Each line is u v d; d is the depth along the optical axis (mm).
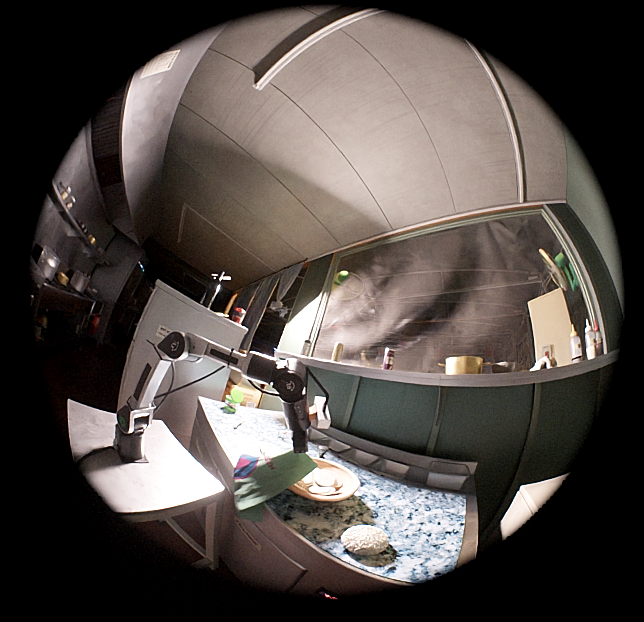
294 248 2046
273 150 967
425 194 1005
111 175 505
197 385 823
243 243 2184
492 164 545
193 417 744
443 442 542
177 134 704
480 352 3825
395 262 2302
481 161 578
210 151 952
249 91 497
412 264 2263
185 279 4605
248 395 1362
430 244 1807
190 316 861
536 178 369
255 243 2128
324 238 1769
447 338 4257
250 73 357
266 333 8605
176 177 1191
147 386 223
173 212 1759
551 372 204
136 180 643
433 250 1874
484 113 281
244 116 686
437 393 708
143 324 627
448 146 618
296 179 1193
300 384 296
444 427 586
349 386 1069
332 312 4858
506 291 1642
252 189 1346
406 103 477
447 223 1115
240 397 794
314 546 88
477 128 402
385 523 156
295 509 199
